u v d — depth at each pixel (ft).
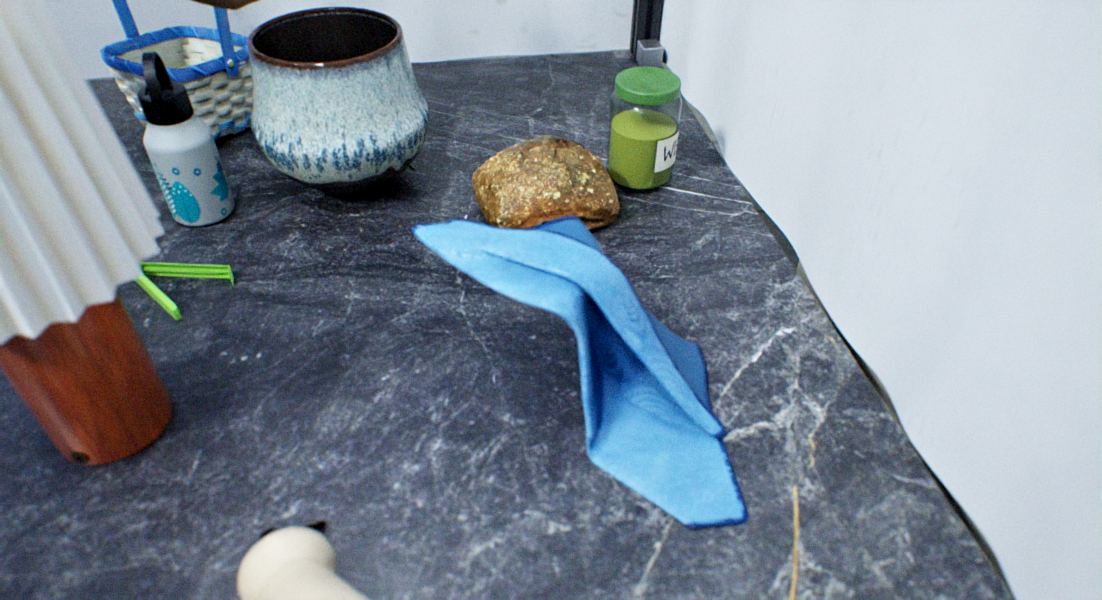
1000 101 1.770
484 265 2.087
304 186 3.209
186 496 2.033
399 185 3.229
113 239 1.691
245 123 3.504
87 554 1.898
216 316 2.580
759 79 3.005
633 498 2.055
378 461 2.133
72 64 1.598
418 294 2.687
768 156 3.027
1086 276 1.564
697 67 3.723
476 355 2.461
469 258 2.105
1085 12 1.508
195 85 3.180
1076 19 1.532
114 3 3.356
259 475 2.089
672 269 2.823
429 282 2.739
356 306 2.632
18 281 1.554
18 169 1.485
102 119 1.686
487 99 3.861
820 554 1.937
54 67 1.514
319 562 1.695
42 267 1.561
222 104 3.346
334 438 2.192
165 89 2.721
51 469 2.091
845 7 2.400
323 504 2.022
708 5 3.506
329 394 2.320
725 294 2.718
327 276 2.755
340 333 2.527
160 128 2.707
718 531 1.982
